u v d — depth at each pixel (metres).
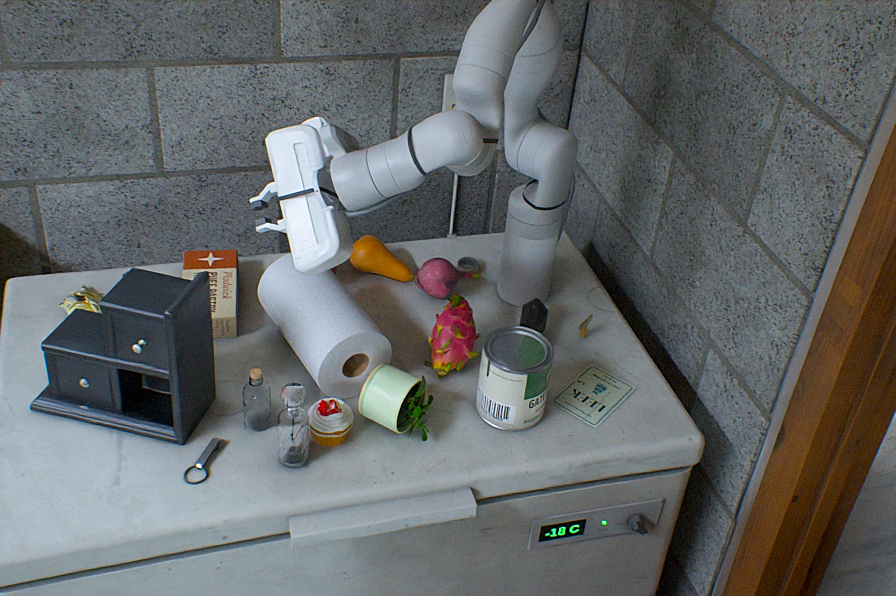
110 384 1.457
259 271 1.814
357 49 1.915
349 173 1.317
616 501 1.591
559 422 1.560
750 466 1.599
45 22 1.740
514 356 1.502
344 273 1.829
